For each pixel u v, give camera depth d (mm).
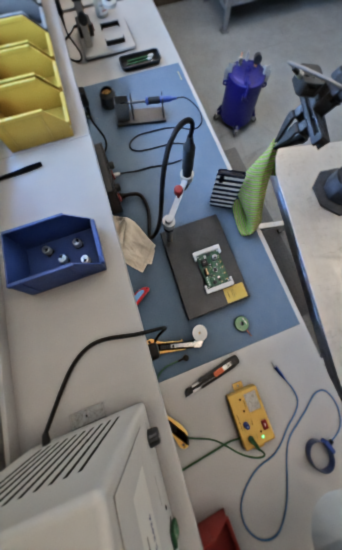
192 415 624
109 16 1114
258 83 1704
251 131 2067
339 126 2091
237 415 597
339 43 2419
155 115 917
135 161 864
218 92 2203
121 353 415
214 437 610
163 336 682
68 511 152
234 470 589
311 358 669
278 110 2142
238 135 2053
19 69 575
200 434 612
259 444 579
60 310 437
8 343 418
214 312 703
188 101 954
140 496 222
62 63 631
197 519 560
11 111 551
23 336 422
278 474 587
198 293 702
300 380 651
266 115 2123
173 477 362
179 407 630
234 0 2279
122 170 852
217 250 729
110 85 977
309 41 2425
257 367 661
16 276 405
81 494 160
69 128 539
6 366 396
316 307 778
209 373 643
